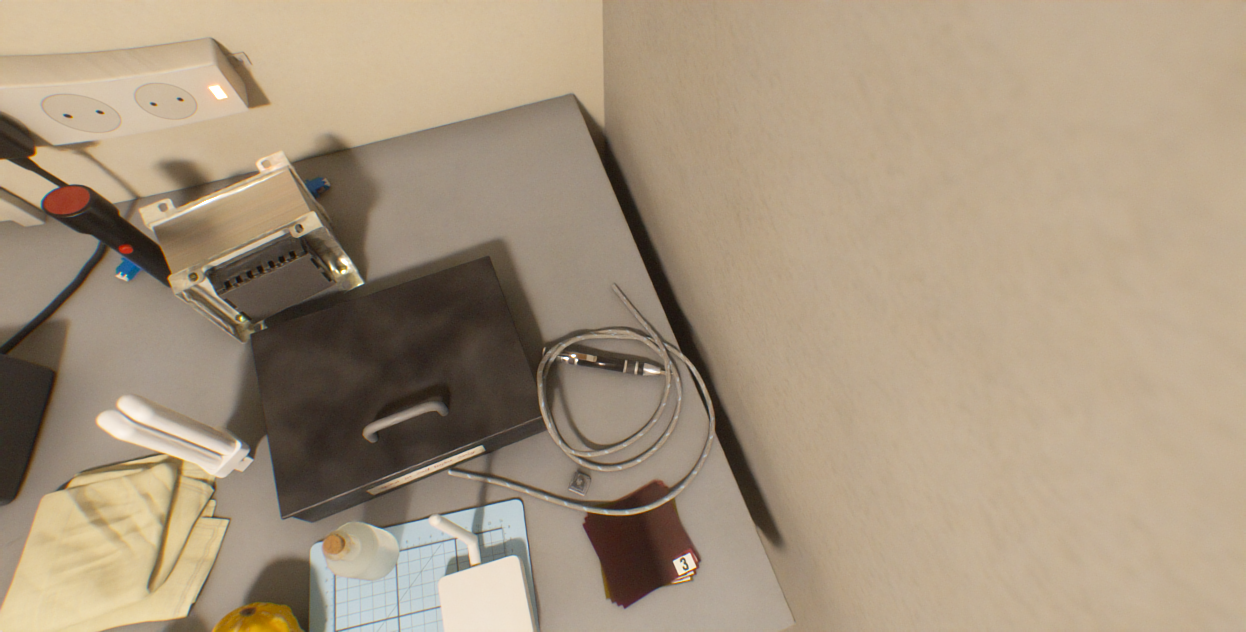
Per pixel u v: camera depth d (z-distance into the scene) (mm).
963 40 233
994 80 226
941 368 303
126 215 692
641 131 681
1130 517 230
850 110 311
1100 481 236
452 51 671
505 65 709
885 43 273
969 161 247
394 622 520
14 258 668
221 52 585
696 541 551
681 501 566
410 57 661
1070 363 231
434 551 543
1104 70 191
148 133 642
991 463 289
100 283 657
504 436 557
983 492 301
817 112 340
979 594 331
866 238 330
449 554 542
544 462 580
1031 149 219
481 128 750
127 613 518
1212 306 184
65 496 553
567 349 628
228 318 620
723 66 435
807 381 456
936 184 269
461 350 572
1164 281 192
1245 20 165
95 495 553
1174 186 183
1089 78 195
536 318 643
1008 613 313
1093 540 249
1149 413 210
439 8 624
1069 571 266
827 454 462
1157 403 207
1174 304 192
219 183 712
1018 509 282
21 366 586
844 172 332
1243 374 185
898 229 302
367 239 682
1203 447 200
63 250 673
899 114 278
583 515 560
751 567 543
